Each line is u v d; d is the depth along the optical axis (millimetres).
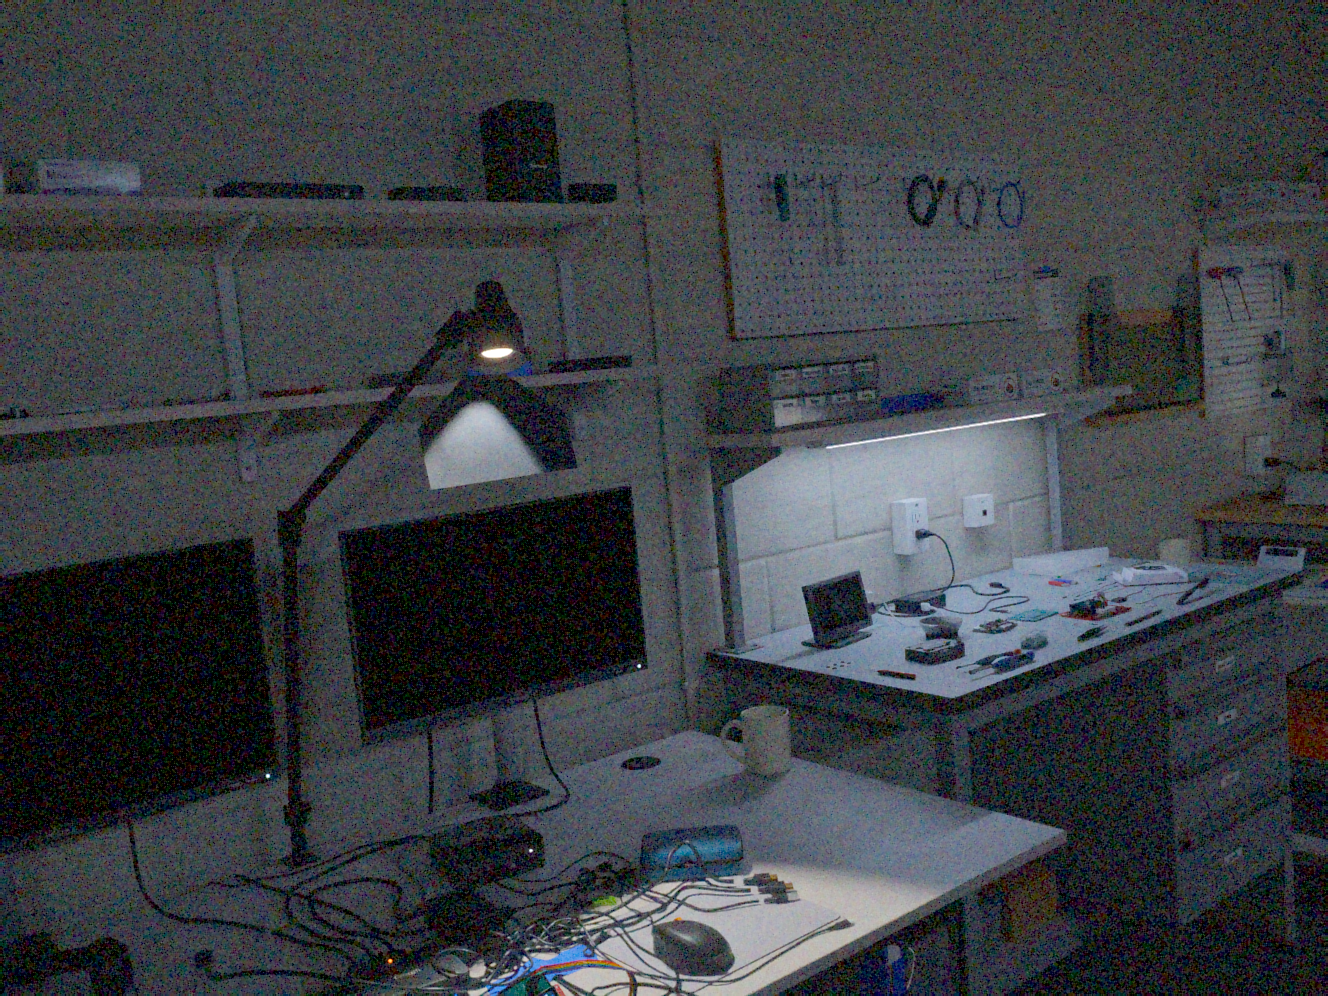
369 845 1858
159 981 1476
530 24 2127
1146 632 2290
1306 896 3020
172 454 1772
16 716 1436
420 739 2030
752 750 2019
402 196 1867
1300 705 3579
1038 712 2647
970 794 2024
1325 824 3434
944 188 2674
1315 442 4016
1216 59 3565
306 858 1817
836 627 2362
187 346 1782
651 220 2284
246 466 1827
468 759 2087
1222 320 3575
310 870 1783
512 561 1850
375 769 1985
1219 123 3584
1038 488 3078
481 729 2102
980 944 2050
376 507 1971
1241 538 3727
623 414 2271
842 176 2579
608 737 2269
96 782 1493
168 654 1541
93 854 1723
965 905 2023
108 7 1704
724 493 2367
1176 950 2814
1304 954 2747
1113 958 2804
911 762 2802
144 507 1750
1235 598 2495
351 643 1700
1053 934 2569
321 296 1906
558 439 1517
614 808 1928
